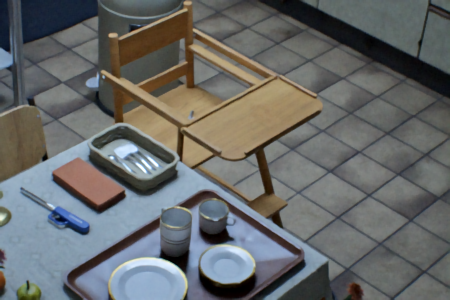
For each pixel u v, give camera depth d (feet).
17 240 8.397
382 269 12.034
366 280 11.859
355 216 12.793
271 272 8.305
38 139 9.819
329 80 15.364
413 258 12.234
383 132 14.351
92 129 13.871
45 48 15.481
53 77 14.845
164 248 8.293
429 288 11.830
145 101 10.012
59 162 9.289
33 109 9.666
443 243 12.501
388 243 12.423
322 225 12.601
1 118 9.442
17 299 7.779
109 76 10.293
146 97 10.034
